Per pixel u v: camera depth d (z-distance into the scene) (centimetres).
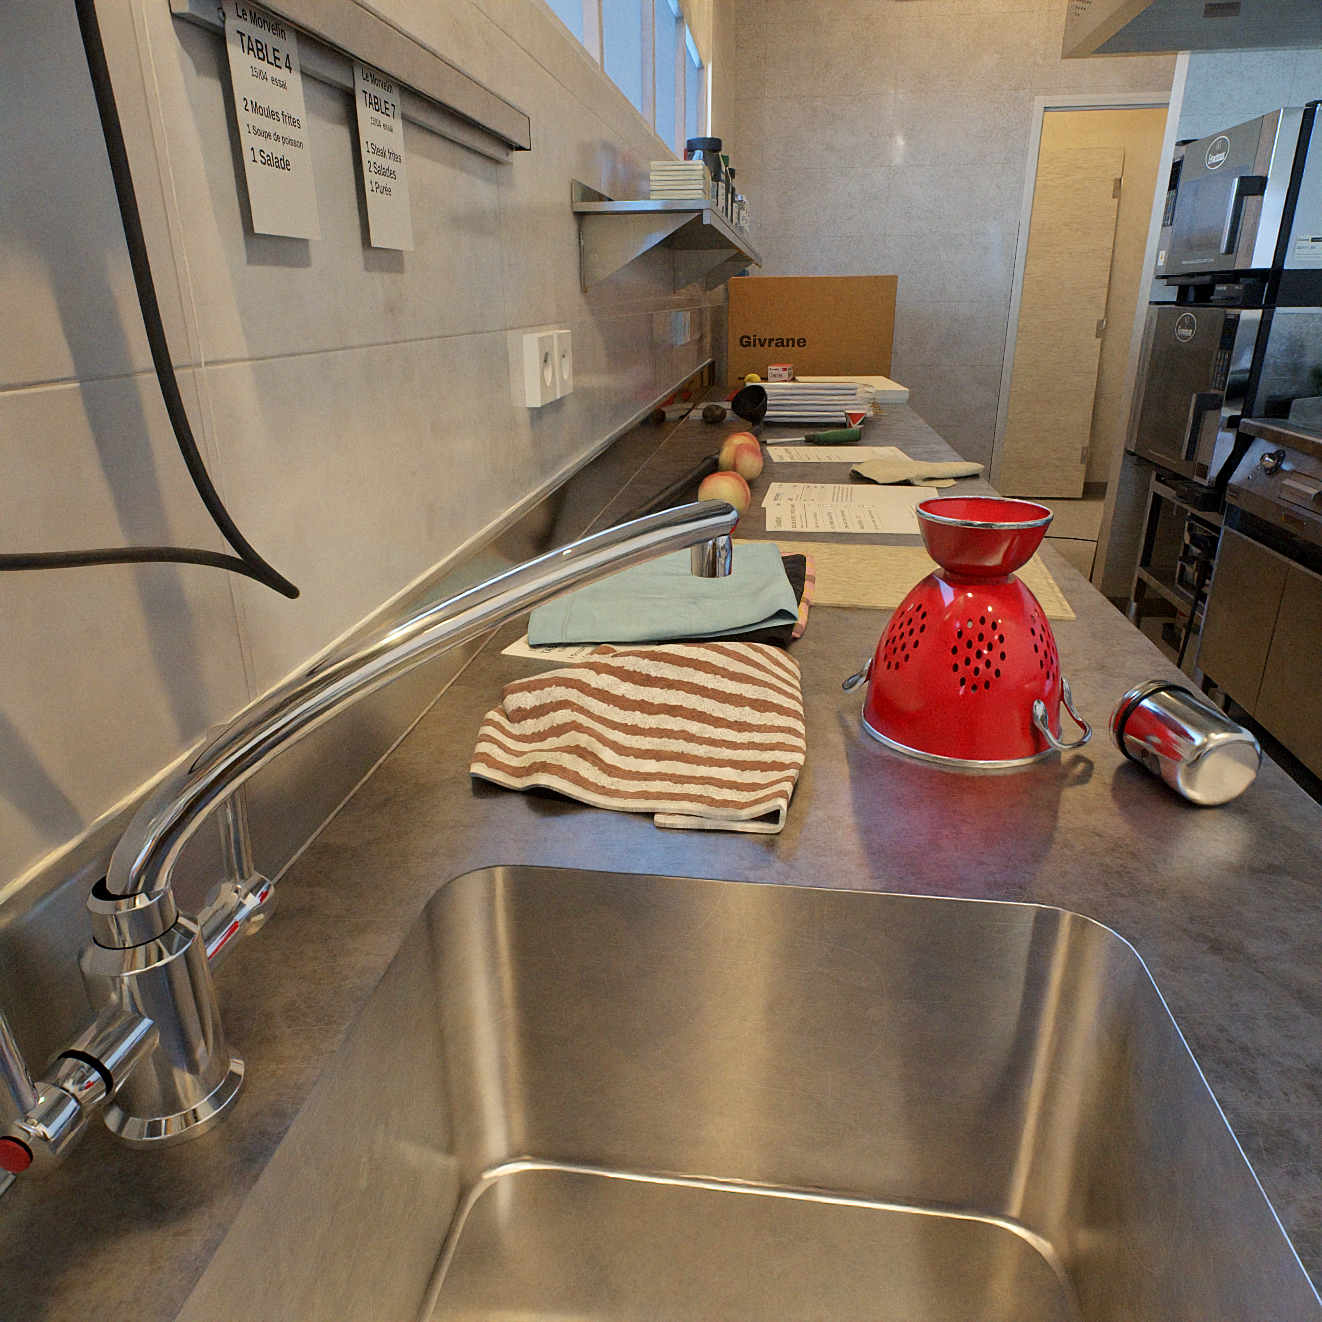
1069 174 554.7
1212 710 66.0
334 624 68.6
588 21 156.9
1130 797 66.9
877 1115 62.6
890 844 61.4
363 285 70.9
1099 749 74.0
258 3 52.4
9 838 40.2
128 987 37.5
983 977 57.7
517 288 110.3
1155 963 50.3
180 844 38.3
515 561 107.2
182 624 51.2
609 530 48.7
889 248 458.9
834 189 453.3
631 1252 61.8
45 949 39.8
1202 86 320.3
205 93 51.2
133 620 47.3
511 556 105.5
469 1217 64.2
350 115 67.7
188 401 50.9
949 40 425.9
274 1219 39.9
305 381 63.0
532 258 116.0
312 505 64.7
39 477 41.0
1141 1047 50.3
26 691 40.7
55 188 41.2
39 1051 39.7
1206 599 314.0
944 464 187.1
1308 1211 36.7
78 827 44.1
